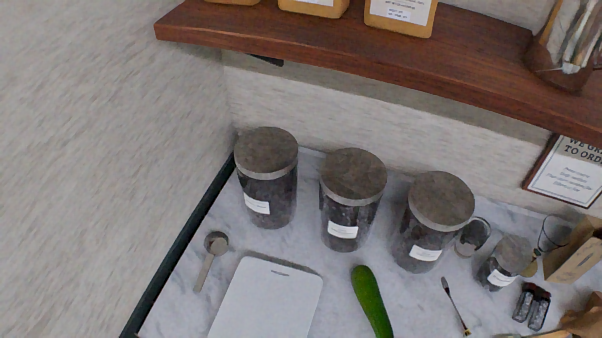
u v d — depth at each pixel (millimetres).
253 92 840
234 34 442
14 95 327
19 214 369
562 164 651
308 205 906
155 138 641
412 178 852
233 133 969
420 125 746
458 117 696
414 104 714
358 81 722
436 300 741
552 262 745
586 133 356
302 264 799
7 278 362
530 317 697
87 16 399
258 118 898
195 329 689
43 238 417
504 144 697
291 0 464
